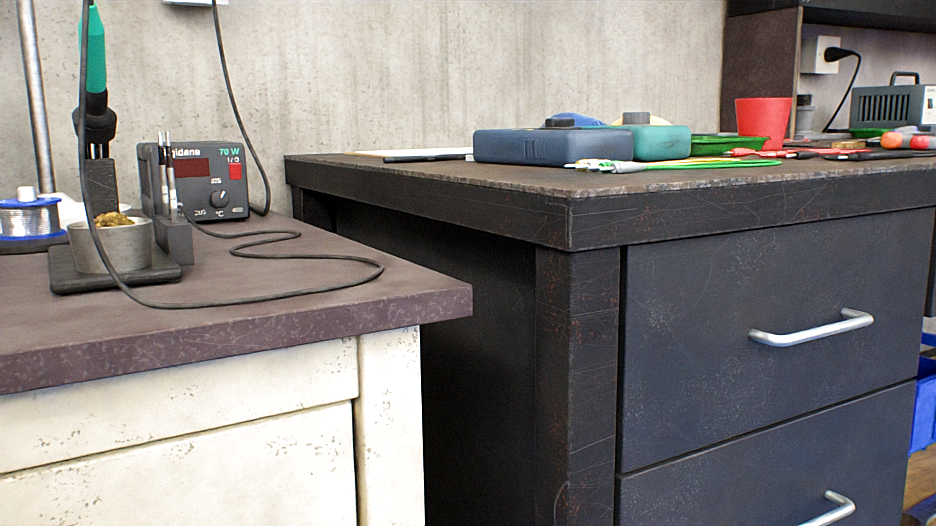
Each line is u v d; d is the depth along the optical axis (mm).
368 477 559
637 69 1507
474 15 1297
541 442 609
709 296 635
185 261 627
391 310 511
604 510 606
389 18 1218
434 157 914
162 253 616
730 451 685
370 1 1196
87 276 527
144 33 1037
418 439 575
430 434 930
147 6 1033
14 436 436
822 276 714
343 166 924
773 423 713
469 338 812
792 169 697
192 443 490
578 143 740
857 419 787
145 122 1055
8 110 970
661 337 613
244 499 514
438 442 912
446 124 1303
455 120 1311
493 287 754
